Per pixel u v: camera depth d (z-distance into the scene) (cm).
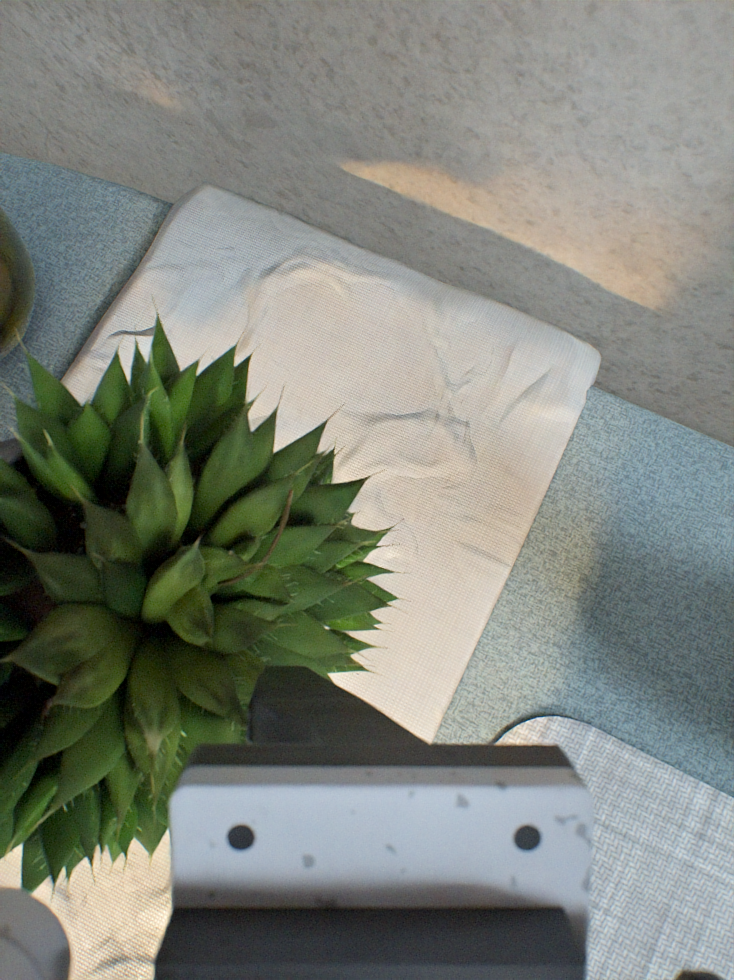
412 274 33.1
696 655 28.3
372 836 7.8
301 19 29.0
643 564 29.3
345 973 7.1
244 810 7.8
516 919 7.7
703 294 32.2
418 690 28.0
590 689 28.1
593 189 29.8
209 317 32.4
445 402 31.1
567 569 29.4
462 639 28.5
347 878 7.9
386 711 27.8
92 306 33.1
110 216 34.3
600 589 29.1
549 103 27.1
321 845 7.8
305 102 33.2
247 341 32.1
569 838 7.9
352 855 7.8
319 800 7.8
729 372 36.3
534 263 35.8
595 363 32.4
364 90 30.9
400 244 39.7
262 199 42.2
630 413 31.0
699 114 24.7
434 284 33.0
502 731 27.8
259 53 31.8
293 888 7.9
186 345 32.1
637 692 28.0
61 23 36.4
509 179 31.5
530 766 8.2
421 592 29.0
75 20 35.7
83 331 32.8
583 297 36.4
